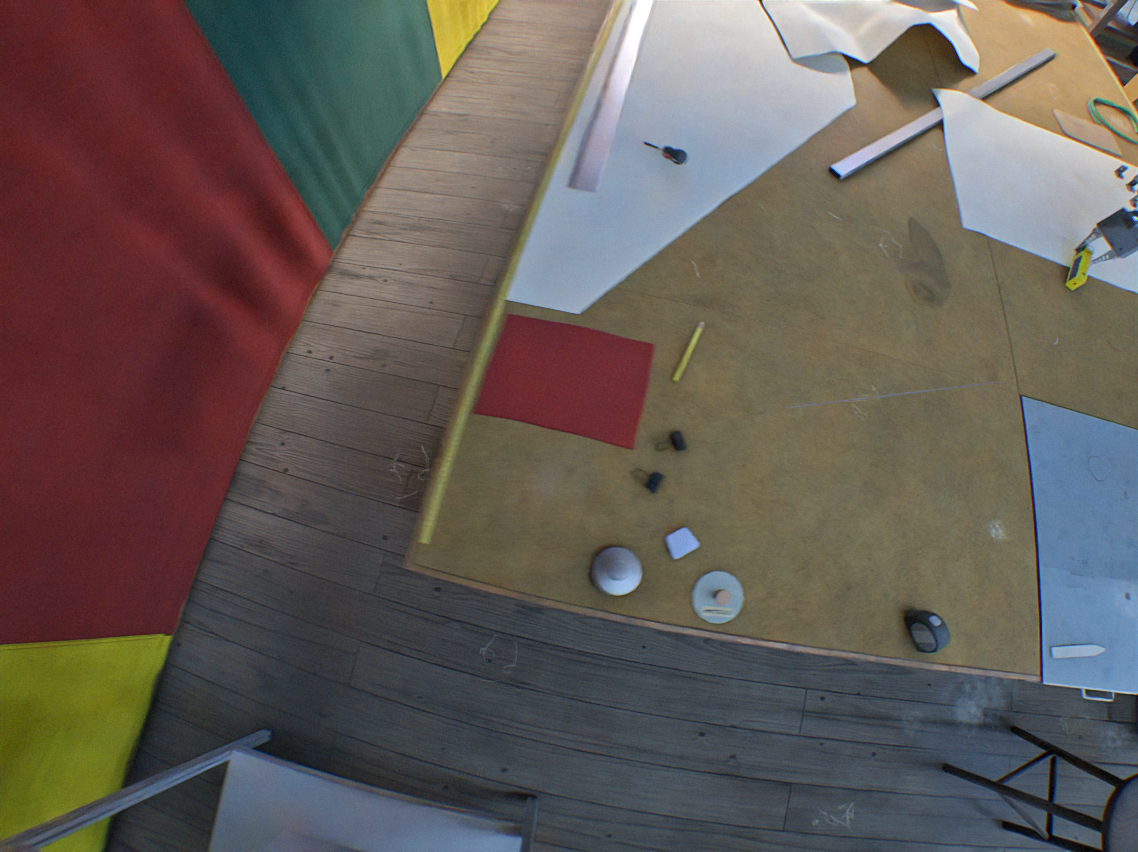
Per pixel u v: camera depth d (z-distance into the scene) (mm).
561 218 1037
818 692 1423
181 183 1062
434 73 2224
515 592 765
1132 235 931
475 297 1919
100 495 1026
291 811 1070
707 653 1472
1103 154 1292
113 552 1086
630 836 1262
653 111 1192
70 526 954
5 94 647
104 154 860
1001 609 757
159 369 1159
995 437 883
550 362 909
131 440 1093
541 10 2790
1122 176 1246
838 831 1260
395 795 1129
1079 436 890
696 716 1399
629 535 802
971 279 1034
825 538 805
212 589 1481
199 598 1466
